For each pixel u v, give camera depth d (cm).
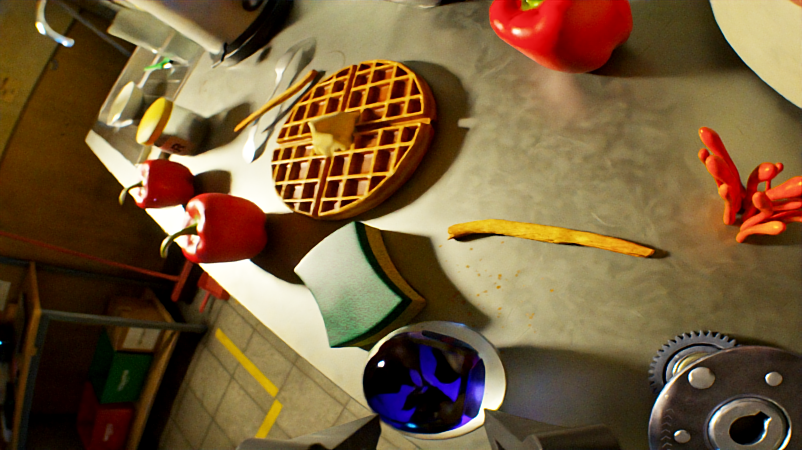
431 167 30.1
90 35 149.3
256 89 50.8
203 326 189.3
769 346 14.9
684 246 18.8
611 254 21.0
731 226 17.6
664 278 19.0
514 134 26.8
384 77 34.6
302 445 9.5
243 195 44.1
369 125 33.4
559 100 25.5
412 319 27.1
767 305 15.5
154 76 89.7
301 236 36.2
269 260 37.9
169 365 204.4
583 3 19.0
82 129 164.5
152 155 67.1
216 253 33.9
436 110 31.3
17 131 143.8
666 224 19.7
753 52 14.8
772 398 12.6
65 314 138.9
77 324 192.7
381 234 30.9
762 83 17.9
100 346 190.8
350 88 36.7
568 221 23.0
